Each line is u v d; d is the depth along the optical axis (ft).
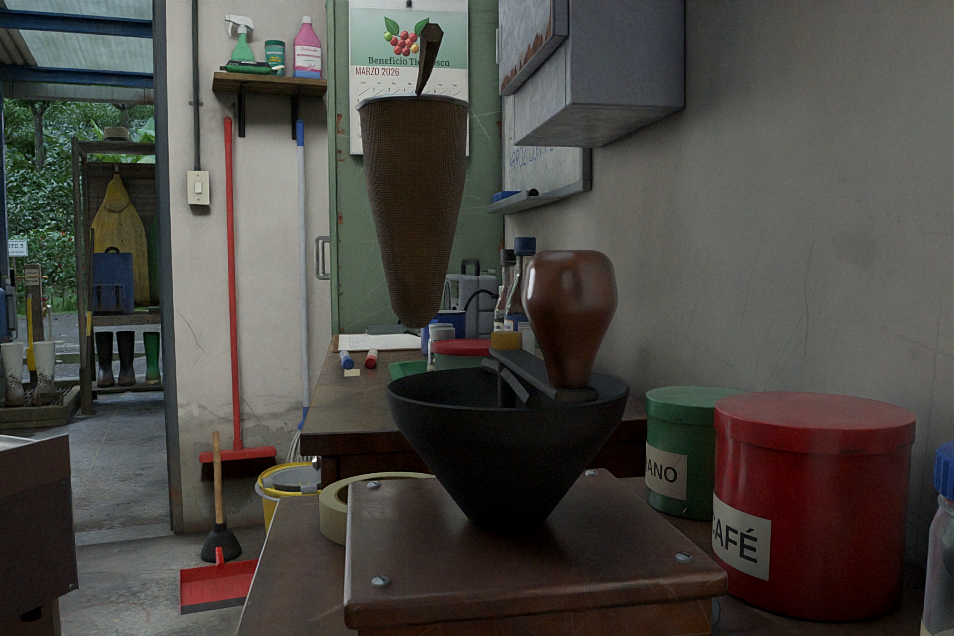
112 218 16.837
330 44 5.609
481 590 0.733
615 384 0.950
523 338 3.209
